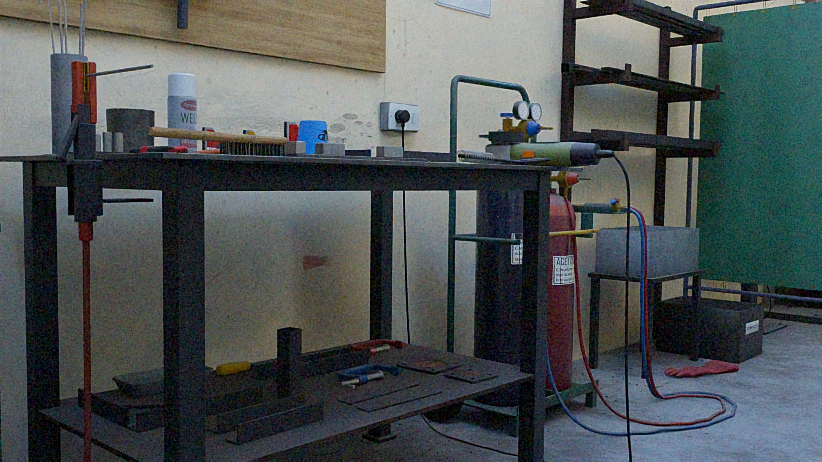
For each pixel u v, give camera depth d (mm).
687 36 3959
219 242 2211
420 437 2527
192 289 1314
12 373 1825
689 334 3755
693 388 3170
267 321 2348
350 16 2491
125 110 1748
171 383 1322
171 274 1308
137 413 1559
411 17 2724
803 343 4093
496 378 2029
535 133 2580
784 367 3553
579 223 3598
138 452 1453
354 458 2328
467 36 2948
